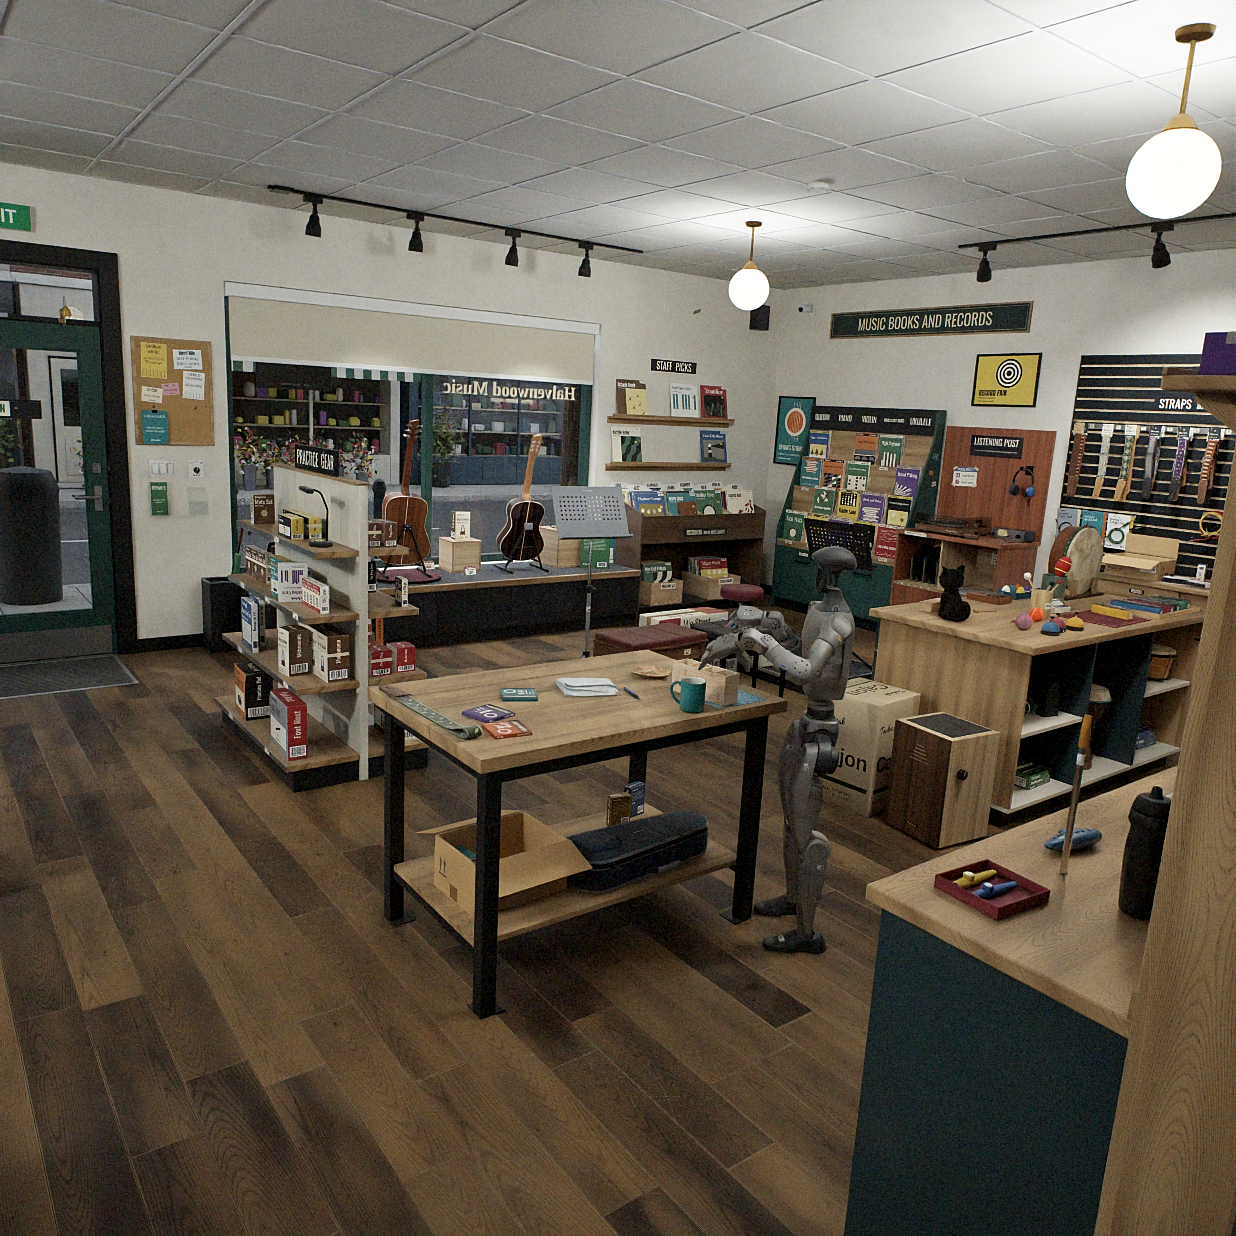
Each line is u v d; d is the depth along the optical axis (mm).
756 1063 2617
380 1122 2335
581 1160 2249
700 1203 2143
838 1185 2213
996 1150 1656
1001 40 3020
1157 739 5215
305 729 4259
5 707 5151
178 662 6160
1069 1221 1558
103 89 3997
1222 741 1296
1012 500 7393
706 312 8610
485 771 2539
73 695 5405
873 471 8212
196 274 6113
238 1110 2350
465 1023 2723
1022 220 5599
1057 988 1528
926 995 1747
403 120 4223
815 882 3116
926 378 7936
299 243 6445
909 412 7953
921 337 7942
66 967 2890
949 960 1701
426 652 6712
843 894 3577
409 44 3314
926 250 6710
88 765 4426
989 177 4679
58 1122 2283
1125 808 2257
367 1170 2188
